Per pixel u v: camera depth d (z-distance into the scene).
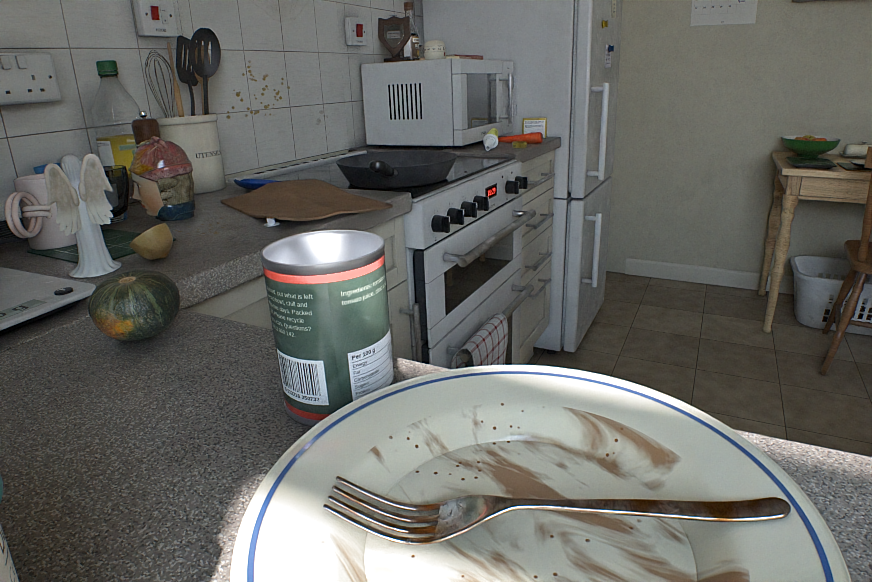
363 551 0.228
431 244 1.124
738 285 2.949
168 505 0.278
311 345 0.319
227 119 1.359
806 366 2.126
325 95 1.680
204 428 0.343
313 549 0.213
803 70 2.501
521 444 0.294
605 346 2.371
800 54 2.486
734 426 1.786
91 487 0.291
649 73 2.824
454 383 0.323
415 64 1.646
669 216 3.016
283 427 0.342
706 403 1.923
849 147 2.384
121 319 0.425
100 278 0.637
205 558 0.245
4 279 0.591
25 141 0.951
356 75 1.804
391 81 1.702
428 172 1.153
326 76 1.671
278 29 1.467
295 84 1.557
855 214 2.592
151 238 0.669
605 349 2.345
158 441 0.331
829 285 2.328
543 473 0.271
